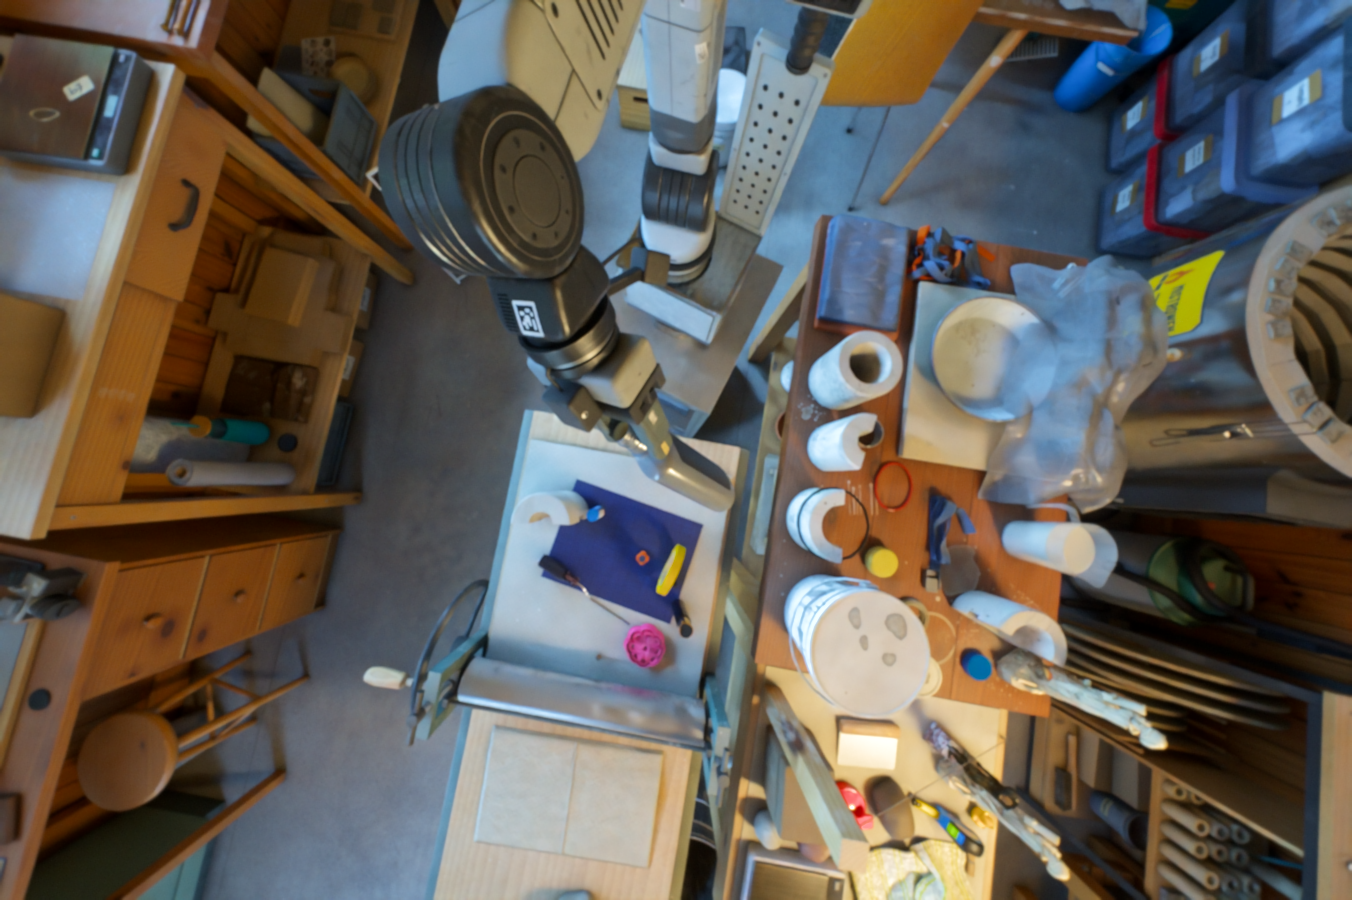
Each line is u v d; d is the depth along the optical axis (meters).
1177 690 1.251
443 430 1.711
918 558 0.840
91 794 1.166
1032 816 1.577
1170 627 1.512
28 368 0.789
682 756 0.787
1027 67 1.858
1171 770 1.201
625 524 0.813
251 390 1.472
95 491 0.891
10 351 0.765
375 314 1.755
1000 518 0.848
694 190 0.546
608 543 0.810
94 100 0.823
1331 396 1.118
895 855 0.856
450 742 1.601
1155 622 1.548
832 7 0.324
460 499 1.685
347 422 1.692
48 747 0.902
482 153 0.136
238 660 1.573
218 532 1.344
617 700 0.708
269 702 1.614
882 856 0.867
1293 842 0.960
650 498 0.819
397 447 1.704
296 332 1.458
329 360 1.489
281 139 1.207
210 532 1.329
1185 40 1.797
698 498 0.403
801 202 1.801
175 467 1.138
